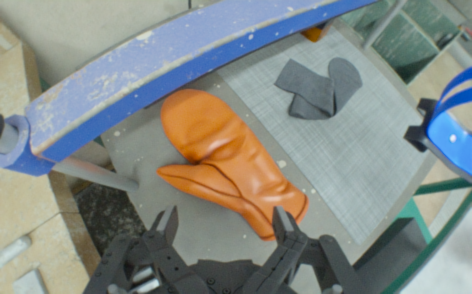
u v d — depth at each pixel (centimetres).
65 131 10.2
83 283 17.0
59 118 10.3
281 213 15.4
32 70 27.4
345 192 31.0
